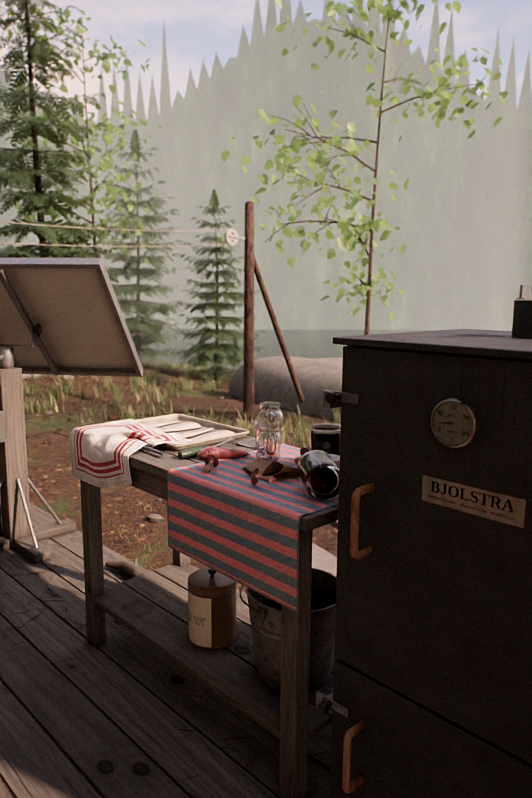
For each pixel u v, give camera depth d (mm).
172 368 12572
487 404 867
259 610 1423
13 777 1407
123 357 2739
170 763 1453
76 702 1666
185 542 1477
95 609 1915
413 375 949
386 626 1040
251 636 1699
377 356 993
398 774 1056
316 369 7122
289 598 1236
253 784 1393
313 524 1198
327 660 1472
